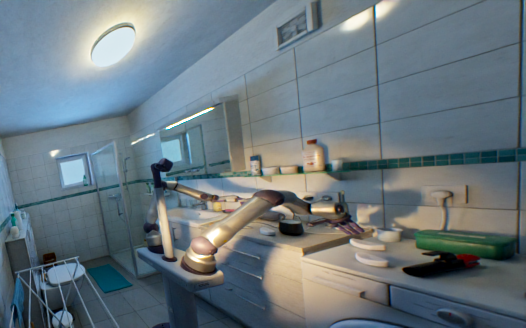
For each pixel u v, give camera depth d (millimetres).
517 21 605
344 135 975
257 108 1301
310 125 1081
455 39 693
